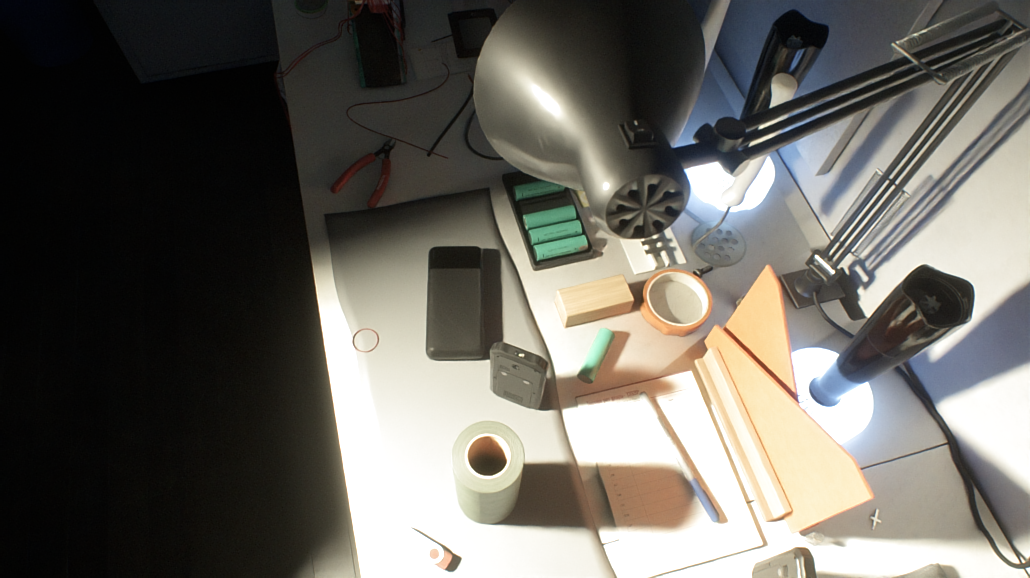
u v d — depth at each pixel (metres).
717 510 0.744
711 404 0.810
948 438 0.792
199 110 2.011
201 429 1.537
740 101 1.056
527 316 0.861
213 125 1.983
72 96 2.030
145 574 1.385
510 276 0.889
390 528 0.731
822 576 0.718
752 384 0.743
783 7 0.890
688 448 0.777
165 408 1.560
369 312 0.859
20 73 2.073
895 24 0.715
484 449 0.669
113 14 1.742
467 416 0.795
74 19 2.036
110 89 2.047
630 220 0.322
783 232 0.935
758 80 0.801
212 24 1.841
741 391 0.772
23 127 1.966
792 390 0.695
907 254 0.802
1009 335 0.687
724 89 1.068
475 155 0.991
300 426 1.546
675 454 0.765
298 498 1.467
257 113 2.010
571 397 0.811
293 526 1.439
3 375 1.590
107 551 1.405
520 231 0.918
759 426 0.748
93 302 1.690
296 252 1.774
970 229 0.706
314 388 1.592
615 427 0.788
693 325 0.839
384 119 1.021
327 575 1.393
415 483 0.756
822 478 0.646
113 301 1.693
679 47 0.359
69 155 1.918
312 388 1.591
